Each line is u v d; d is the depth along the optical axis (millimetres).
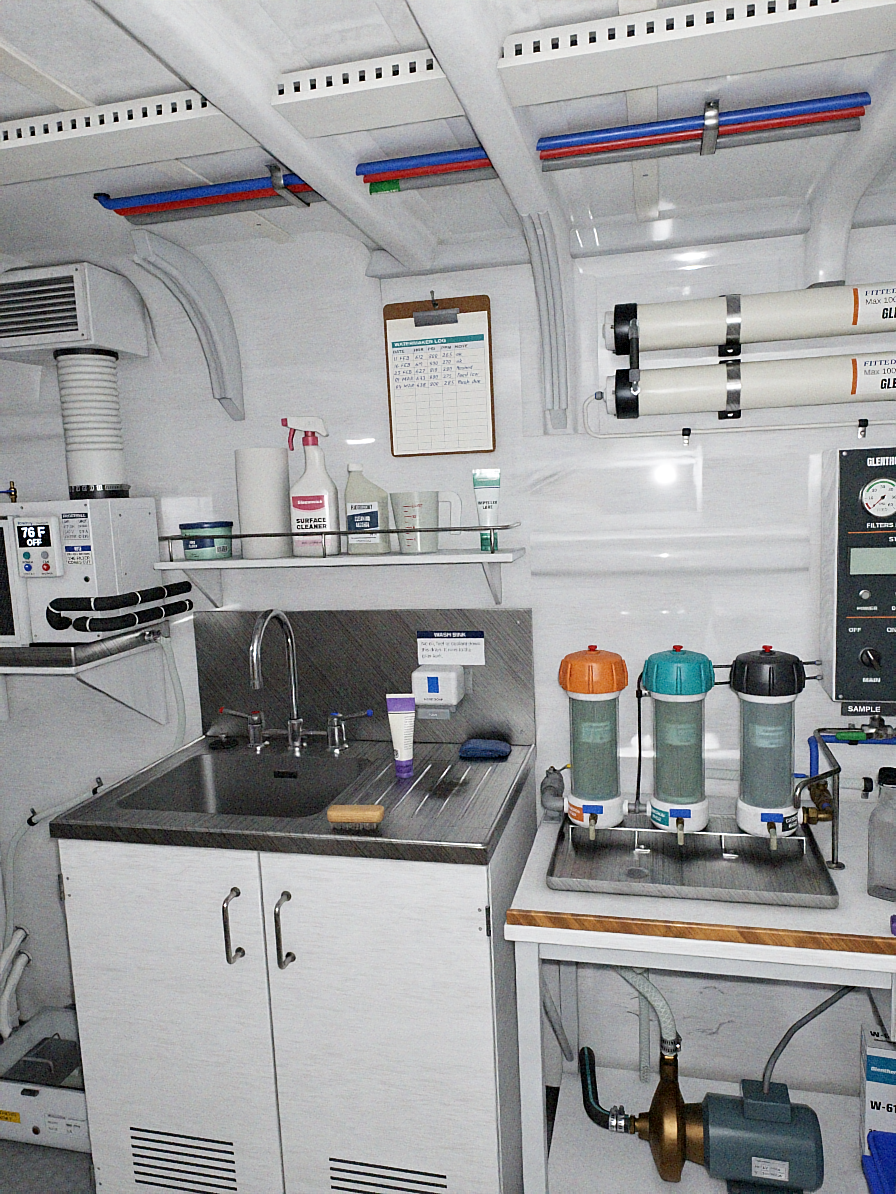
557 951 1310
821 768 1732
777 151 1318
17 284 1783
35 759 2186
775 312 1530
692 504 1721
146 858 1502
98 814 1555
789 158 1349
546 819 1688
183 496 1986
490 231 1660
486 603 1850
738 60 946
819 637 1699
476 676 1863
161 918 1512
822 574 1654
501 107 1015
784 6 868
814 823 1497
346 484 1888
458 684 1806
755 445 1678
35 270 1756
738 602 1726
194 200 1371
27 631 1825
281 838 1422
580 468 1764
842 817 1645
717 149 1299
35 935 2263
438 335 1781
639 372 1550
